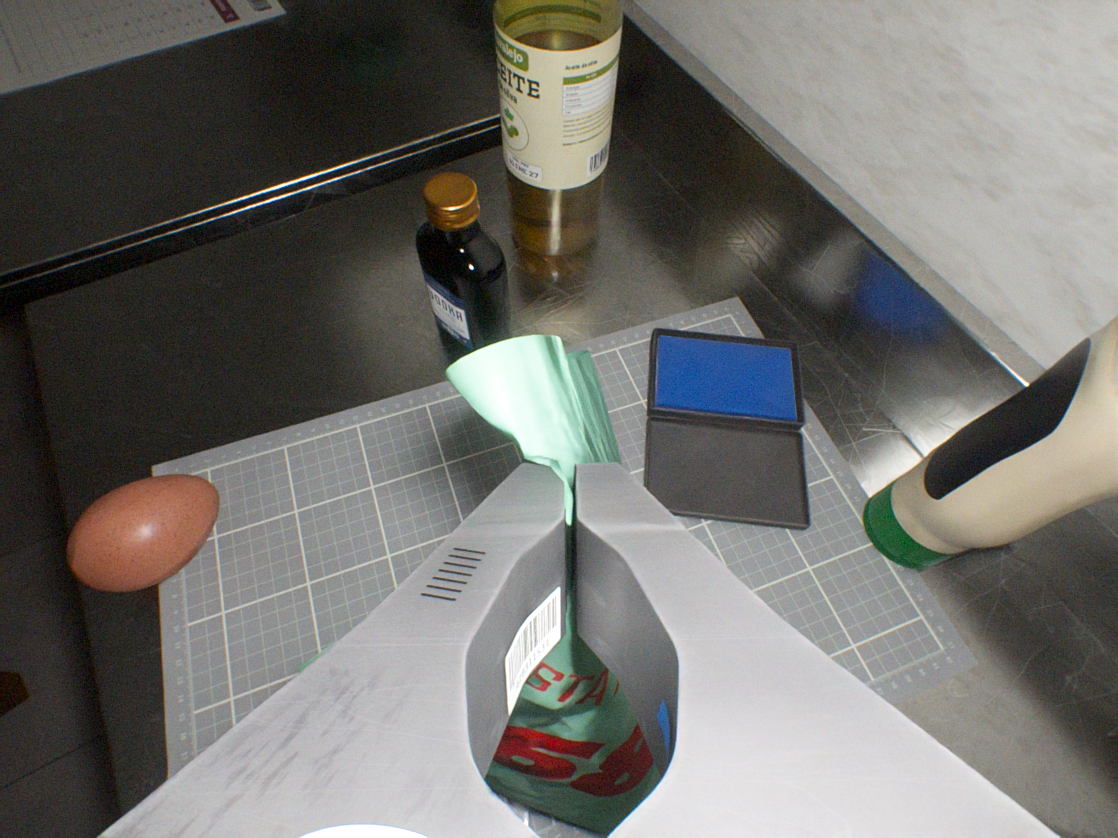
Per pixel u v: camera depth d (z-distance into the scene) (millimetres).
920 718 340
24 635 1166
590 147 413
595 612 100
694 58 471
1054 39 275
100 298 466
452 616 77
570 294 482
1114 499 317
